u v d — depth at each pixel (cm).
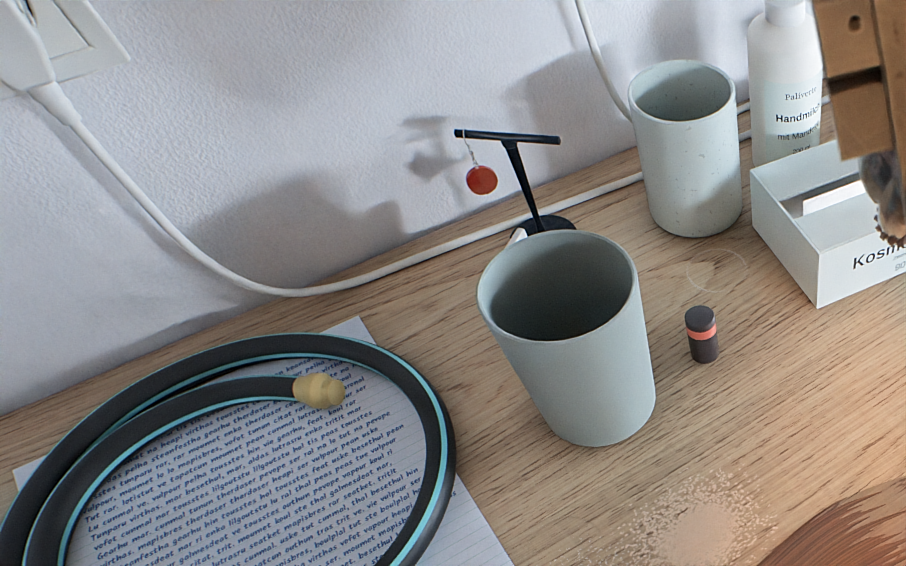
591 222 57.1
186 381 47.3
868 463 47.0
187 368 47.1
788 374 50.3
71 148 40.5
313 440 46.5
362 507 44.3
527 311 44.0
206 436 46.4
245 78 43.1
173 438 46.3
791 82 52.8
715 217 55.2
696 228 55.5
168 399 47.8
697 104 54.2
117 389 48.0
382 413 47.7
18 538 41.1
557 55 53.2
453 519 44.1
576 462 46.4
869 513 45.2
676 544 43.8
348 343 48.3
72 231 43.1
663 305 53.1
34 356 46.3
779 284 54.4
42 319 45.2
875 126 19.6
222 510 43.9
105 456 43.8
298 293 50.7
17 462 45.2
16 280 43.1
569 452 46.7
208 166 45.0
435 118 51.1
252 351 48.0
